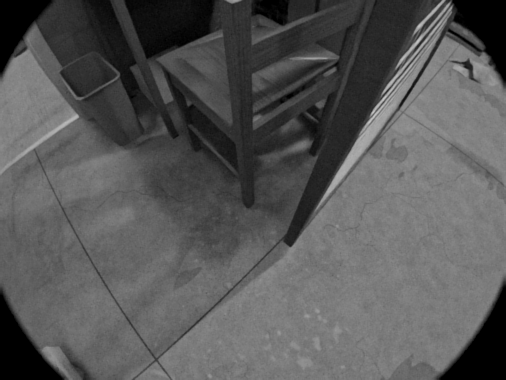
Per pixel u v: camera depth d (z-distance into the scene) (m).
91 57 0.942
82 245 0.858
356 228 0.876
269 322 0.731
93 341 0.697
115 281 0.795
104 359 0.671
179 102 0.804
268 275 0.803
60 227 0.893
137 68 1.124
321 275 0.799
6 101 1.322
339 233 0.869
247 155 0.612
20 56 1.621
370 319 0.724
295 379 0.649
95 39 0.960
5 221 0.904
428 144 1.064
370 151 1.047
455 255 0.810
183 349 0.694
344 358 0.672
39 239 0.868
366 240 0.853
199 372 0.662
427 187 0.953
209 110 0.615
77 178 1.006
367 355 0.672
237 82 0.407
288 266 0.816
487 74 1.270
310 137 1.090
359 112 0.248
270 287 0.784
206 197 0.950
